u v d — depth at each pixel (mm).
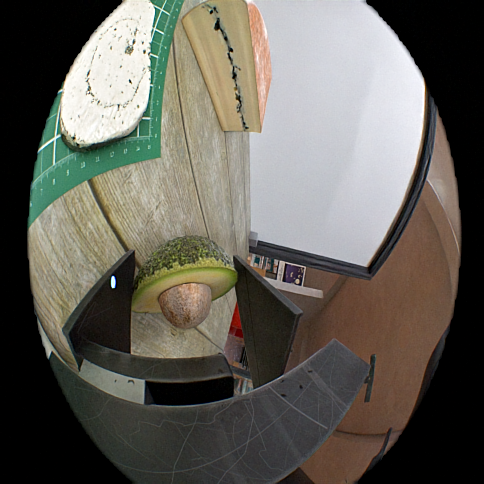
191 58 98
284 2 101
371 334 995
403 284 647
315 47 170
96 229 55
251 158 436
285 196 484
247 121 193
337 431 723
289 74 246
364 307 1298
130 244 90
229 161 278
